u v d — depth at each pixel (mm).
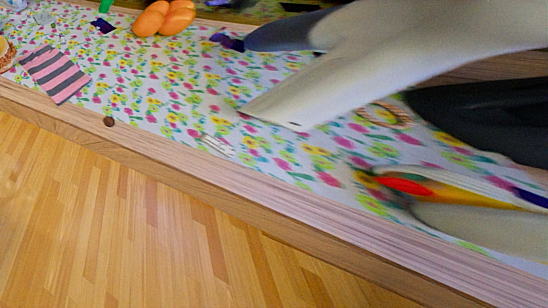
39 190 660
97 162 713
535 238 178
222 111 297
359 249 215
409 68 189
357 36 218
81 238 579
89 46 407
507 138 250
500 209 191
